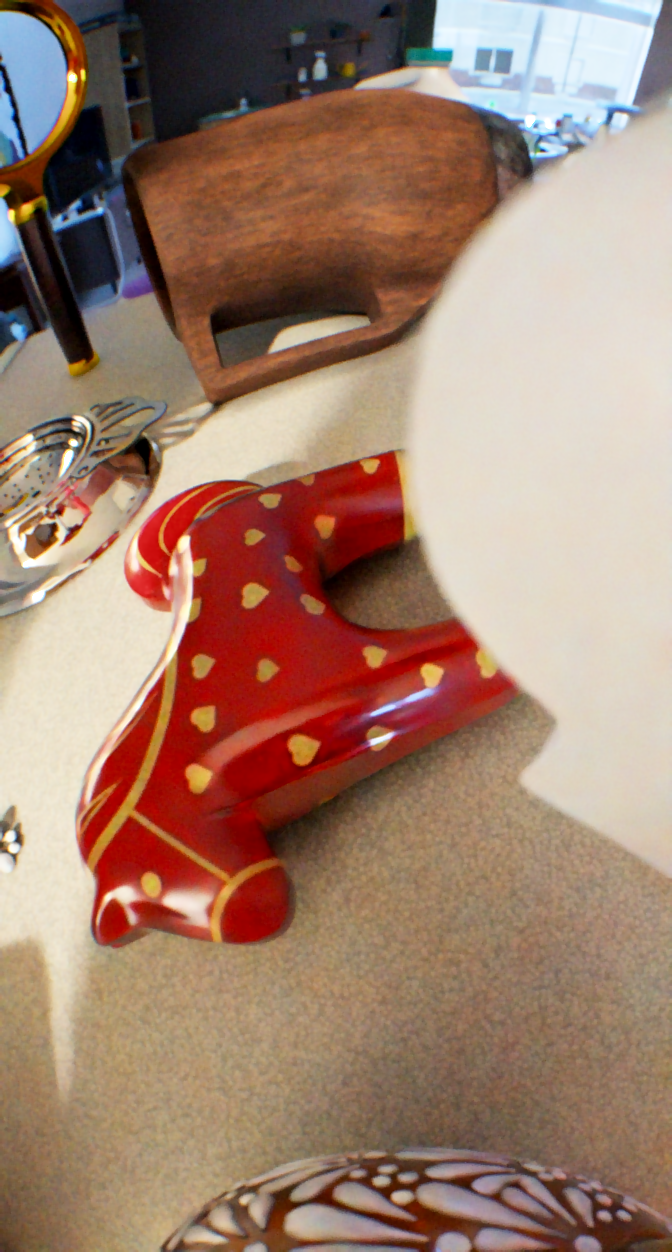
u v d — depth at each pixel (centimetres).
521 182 15.9
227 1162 10.9
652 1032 13.9
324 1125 11.7
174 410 18.3
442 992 13.4
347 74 160.9
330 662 11.1
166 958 12.2
